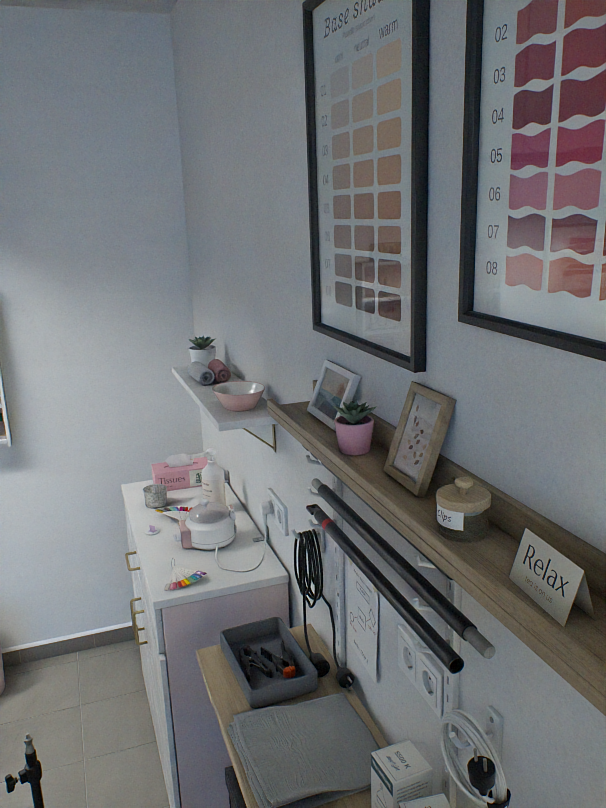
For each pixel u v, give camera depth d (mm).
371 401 1257
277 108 1555
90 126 2574
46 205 2588
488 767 906
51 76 2495
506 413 869
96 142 2594
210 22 2025
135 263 2741
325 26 1232
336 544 1485
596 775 788
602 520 730
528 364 816
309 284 1494
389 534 1252
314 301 1416
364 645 1420
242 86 1794
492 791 942
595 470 731
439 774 1174
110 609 3048
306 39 1290
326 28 1229
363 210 1173
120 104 2590
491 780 899
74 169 2591
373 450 1198
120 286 2743
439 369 1013
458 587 1021
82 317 2723
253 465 2174
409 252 1039
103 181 2633
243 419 1755
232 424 1743
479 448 937
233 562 1960
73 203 2617
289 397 1728
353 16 1122
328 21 1217
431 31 927
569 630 678
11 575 2870
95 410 2824
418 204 980
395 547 1234
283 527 1883
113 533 2971
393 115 1036
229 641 1647
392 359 1105
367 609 1388
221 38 1932
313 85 1312
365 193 1158
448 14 885
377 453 1182
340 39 1179
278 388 1811
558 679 833
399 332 1101
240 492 2401
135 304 2777
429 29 931
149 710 2659
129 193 2673
